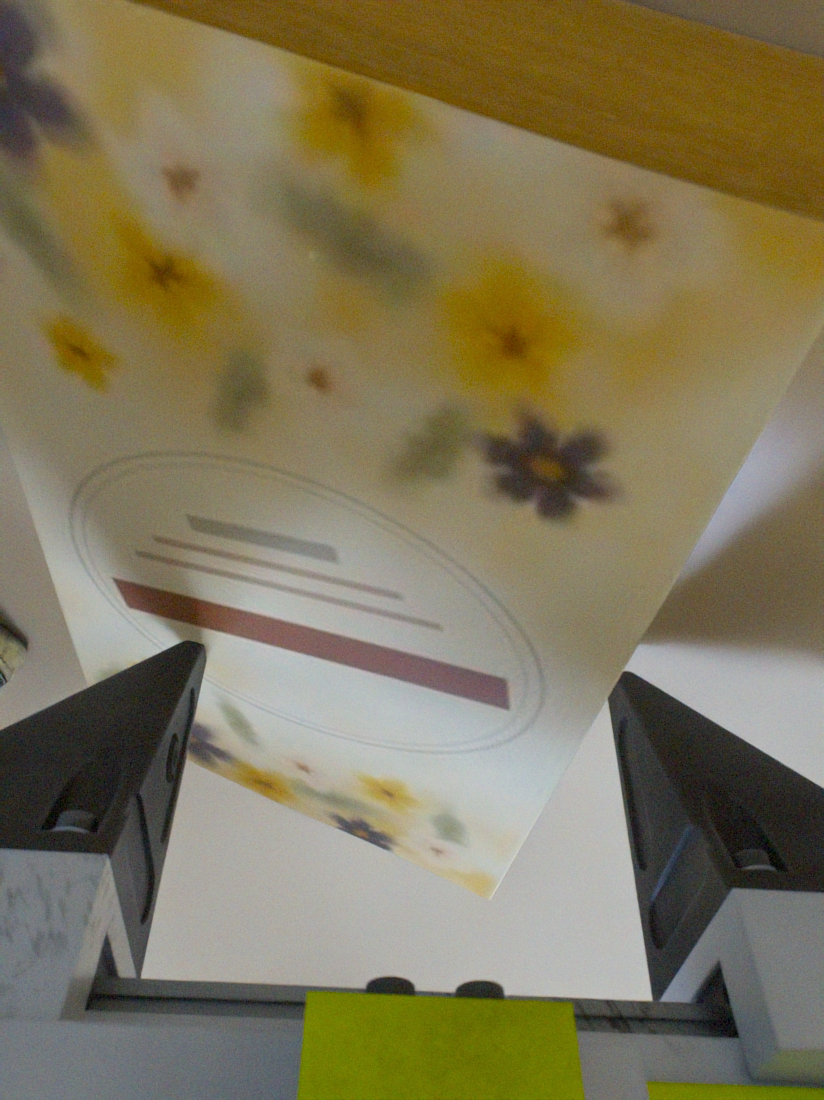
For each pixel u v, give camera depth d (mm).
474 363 98
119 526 155
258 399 117
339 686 163
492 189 82
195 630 170
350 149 86
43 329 125
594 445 99
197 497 139
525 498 109
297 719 180
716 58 94
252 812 355
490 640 134
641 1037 112
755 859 126
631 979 322
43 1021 96
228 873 432
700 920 127
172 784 156
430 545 124
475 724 153
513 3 97
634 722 163
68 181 103
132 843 129
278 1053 96
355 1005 91
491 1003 92
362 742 176
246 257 101
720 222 76
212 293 107
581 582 116
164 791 145
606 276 84
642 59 91
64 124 98
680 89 88
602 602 118
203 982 116
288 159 90
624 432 96
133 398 128
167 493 142
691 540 104
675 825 139
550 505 108
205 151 93
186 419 126
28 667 338
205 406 123
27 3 88
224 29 82
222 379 117
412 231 89
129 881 125
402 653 147
